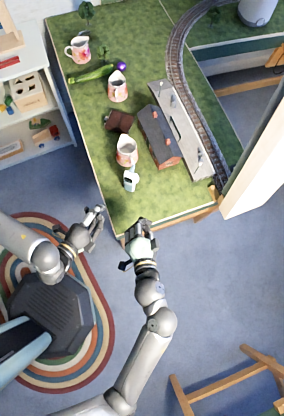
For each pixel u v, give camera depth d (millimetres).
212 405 1540
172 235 1782
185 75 1075
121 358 1597
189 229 1794
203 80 1073
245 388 1568
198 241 1778
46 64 1064
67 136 1824
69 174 1854
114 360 1593
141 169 970
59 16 1141
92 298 1675
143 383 581
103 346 1605
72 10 1167
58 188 1829
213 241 1781
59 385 1538
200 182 966
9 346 968
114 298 1681
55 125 1743
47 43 1304
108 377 1567
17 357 934
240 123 1995
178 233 1786
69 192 1825
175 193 954
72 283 1485
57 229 744
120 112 991
